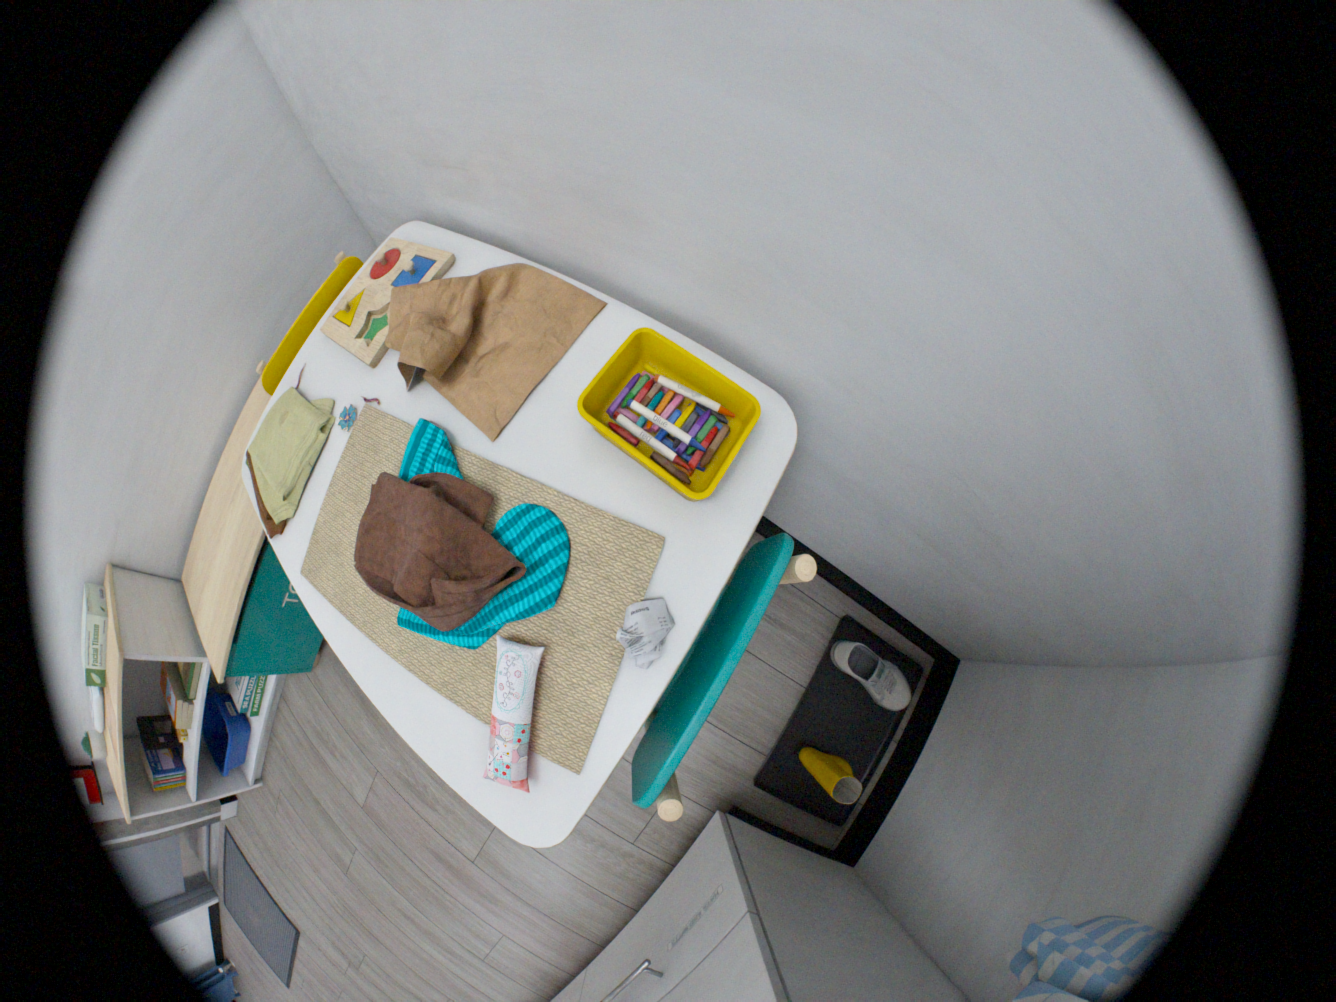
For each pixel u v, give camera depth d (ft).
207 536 1.607
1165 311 0.222
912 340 0.849
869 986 0.707
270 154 1.033
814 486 1.879
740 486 1.278
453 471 1.219
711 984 0.898
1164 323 0.236
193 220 0.728
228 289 1.317
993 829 1.203
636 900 2.256
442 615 0.987
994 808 1.297
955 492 1.175
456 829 2.350
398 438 1.299
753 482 1.282
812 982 0.732
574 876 2.303
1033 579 1.138
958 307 0.670
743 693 2.698
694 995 0.896
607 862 2.348
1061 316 0.464
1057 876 0.619
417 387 1.366
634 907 2.236
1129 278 0.267
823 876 1.736
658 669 1.144
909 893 1.414
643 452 1.291
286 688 2.517
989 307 0.604
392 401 1.354
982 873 1.060
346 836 2.186
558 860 2.336
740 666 2.745
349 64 0.644
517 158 1.030
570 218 1.222
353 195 1.806
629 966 1.434
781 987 0.697
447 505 1.095
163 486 1.231
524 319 1.410
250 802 2.050
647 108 0.688
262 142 0.906
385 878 2.115
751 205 0.820
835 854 2.269
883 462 1.357
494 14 0.485
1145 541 0.538
